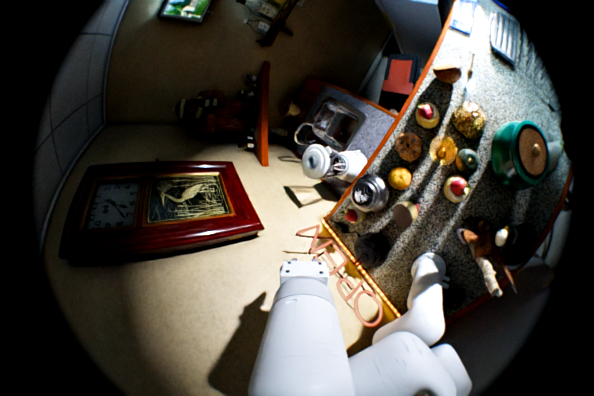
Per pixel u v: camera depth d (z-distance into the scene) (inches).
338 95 34.03
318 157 21.83
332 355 2.47
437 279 9.93
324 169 21.42
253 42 25.61
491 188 8.29
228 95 32.70
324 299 5.03
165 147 21.37
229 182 20.25
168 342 5.10
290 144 48.32
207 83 27.20
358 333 12.68
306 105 41.86
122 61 9.19
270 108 42.79
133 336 3.27
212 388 3.75
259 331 9.95
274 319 4.03
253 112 32.20
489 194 8.52
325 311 4.32
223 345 7.51
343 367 2.15
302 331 3.24
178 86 23.11
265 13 18.84
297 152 46.12
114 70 8.86
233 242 16.25
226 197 18.33
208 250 13.88
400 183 16.02
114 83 10.74
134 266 7.66
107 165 9.21
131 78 13.55
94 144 10.12
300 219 24.93
